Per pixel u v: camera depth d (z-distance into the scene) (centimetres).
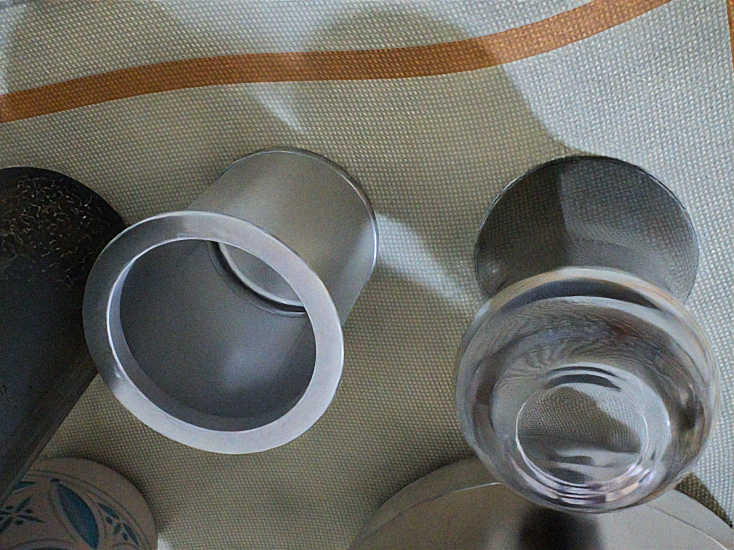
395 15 25.4
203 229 21.4
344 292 24.3
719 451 29.1
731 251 26.5
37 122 28.8
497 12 25.0
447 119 26.4
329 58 26.3
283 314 29.2
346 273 24.5
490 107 26.1
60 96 28.3
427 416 30.5
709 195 26.0
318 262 23.1
